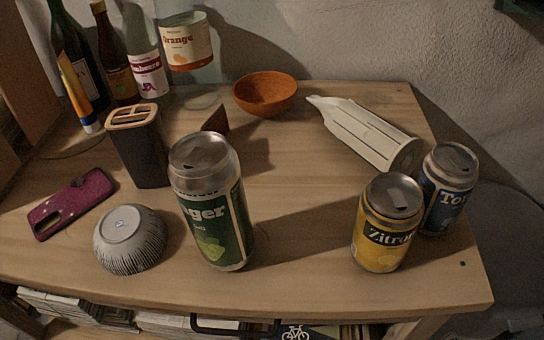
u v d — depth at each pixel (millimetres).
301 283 362
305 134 557
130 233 373
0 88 474
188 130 586
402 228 290
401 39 621
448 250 375
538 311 528
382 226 294
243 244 346
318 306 340
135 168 448
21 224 441
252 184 479
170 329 857
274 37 642
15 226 438
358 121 473
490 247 639
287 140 548
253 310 343
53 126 629
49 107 613
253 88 625
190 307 353
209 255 346
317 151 524
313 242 401
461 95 698
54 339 922
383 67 665
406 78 677
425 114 737
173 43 531
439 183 328
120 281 370
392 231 294
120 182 498
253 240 373
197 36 534
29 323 866
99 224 382
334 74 687
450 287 340
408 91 645
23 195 489
